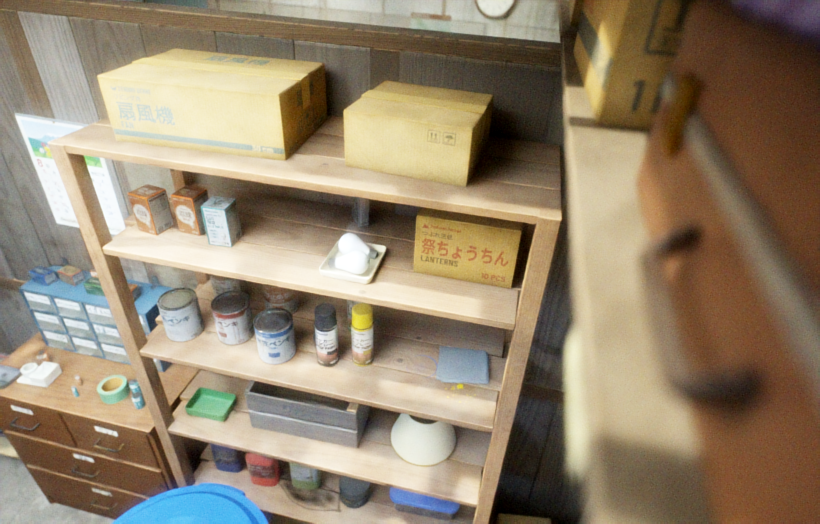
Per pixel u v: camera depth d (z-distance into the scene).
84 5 1.391
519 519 2.069
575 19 1.312
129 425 1.763
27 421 1.915
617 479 0.231
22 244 2.001
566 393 1.784
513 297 1.216
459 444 1.724
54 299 1.890
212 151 1.148
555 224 0.978
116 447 1.870
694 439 0.252
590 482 0.241
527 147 1.281
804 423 0.160
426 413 1.371
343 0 3.746
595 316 0.328
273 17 1.344
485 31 3.646
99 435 1.849
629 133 0.633
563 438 1.916
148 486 1.985
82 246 1.931
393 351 1.562
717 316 0.240
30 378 1.864
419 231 1.210
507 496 2.191
